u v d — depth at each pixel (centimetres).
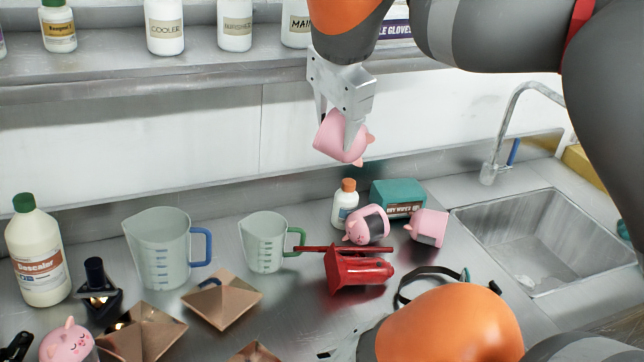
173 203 122.3
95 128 106.7
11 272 108.7
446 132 151.5
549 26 56.0
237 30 92.2
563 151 181.9
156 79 83.6
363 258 115.5
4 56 81.7
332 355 72.3
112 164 112.7
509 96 154.5
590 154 49.6
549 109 165.8
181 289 110.5
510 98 143.1
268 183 131.1
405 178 141.5
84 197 114.2
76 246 116.9
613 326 128.1
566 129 175.6
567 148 179.6
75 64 83.3
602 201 157.8
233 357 95.6
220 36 93.6
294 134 128.8
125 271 112.7
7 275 107.9
